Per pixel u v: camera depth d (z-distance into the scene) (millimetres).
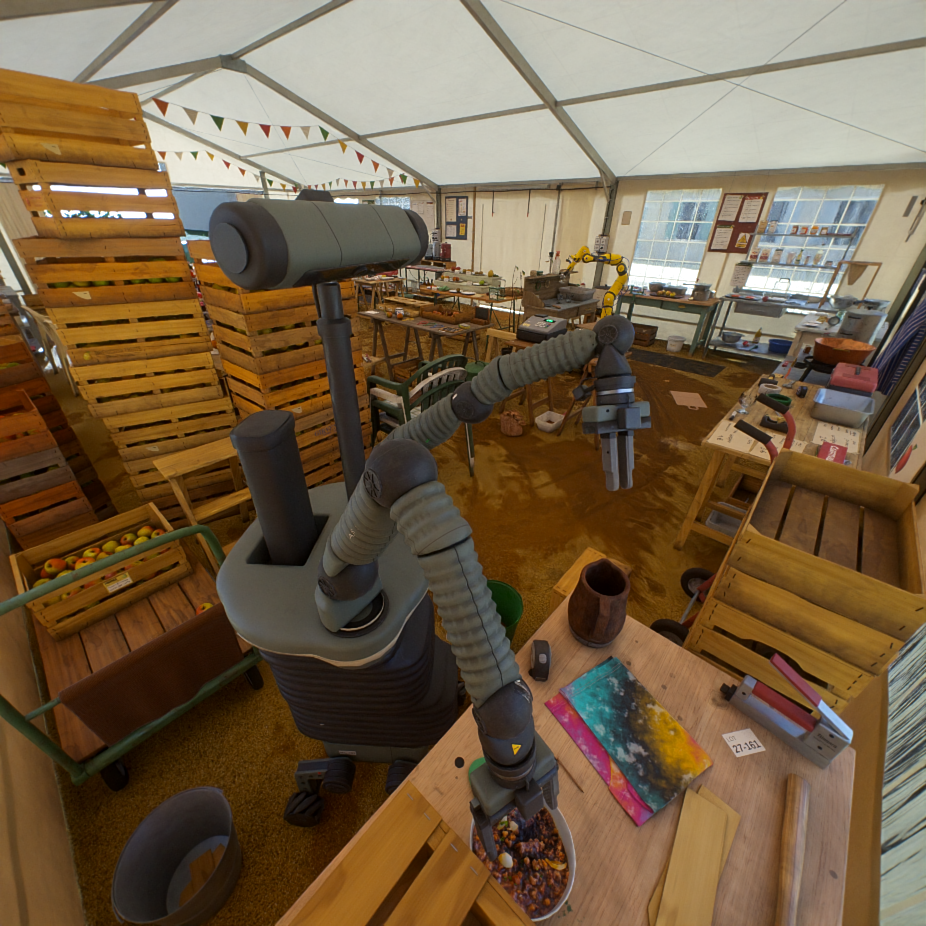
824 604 822
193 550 2435
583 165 6344
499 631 483
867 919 756
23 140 1561
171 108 8065
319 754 1524
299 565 945
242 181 10275
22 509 1926
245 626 775
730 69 3826
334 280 614
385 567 900
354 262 598
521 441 3683
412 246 711
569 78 4473
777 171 5190
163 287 1994
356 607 776
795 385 2829
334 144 7904
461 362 2722
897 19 2999
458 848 501
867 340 3471
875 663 804
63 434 2342
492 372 800
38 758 1419
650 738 787
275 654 953
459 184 8358
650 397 4643
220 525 2633
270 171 10556
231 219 457
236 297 1756
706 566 2382
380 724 1177
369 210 636
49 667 1517
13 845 1050
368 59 4948
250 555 927
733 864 641
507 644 486
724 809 697
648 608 2118
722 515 2721
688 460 3433
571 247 7343
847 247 4950
